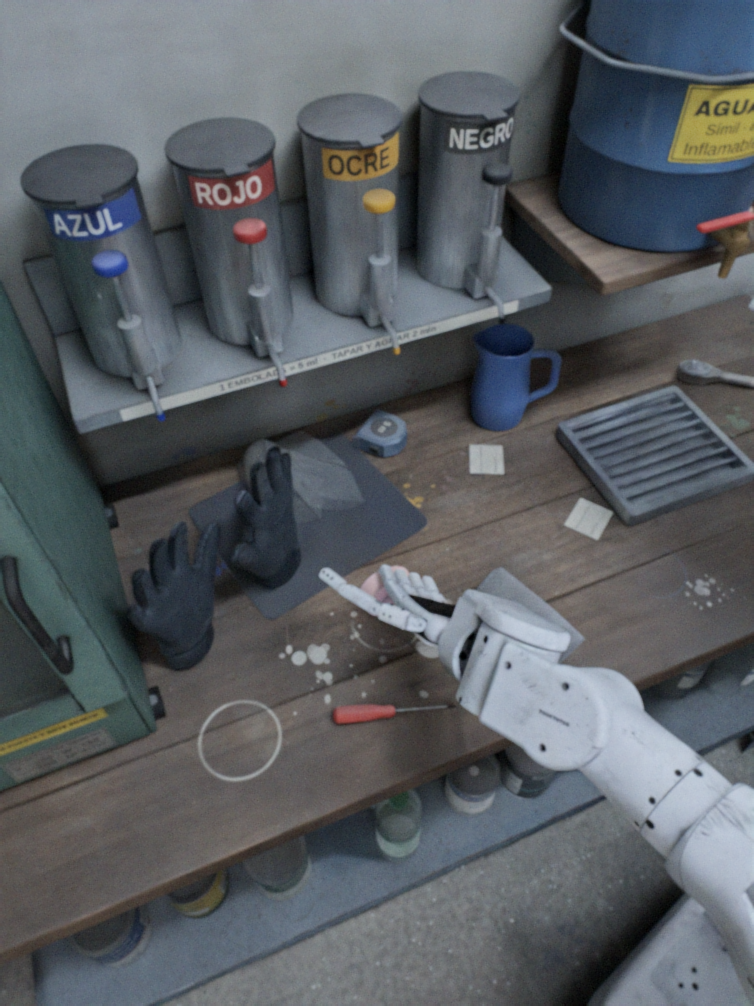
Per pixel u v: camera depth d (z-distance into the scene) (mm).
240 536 1059
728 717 1593
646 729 598
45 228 734
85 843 809
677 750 584
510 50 888
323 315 928
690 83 757
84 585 707
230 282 826
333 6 781
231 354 884
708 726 1582
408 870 1416
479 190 858
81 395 844
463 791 1389
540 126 978
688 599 988
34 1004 1461
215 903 1348
